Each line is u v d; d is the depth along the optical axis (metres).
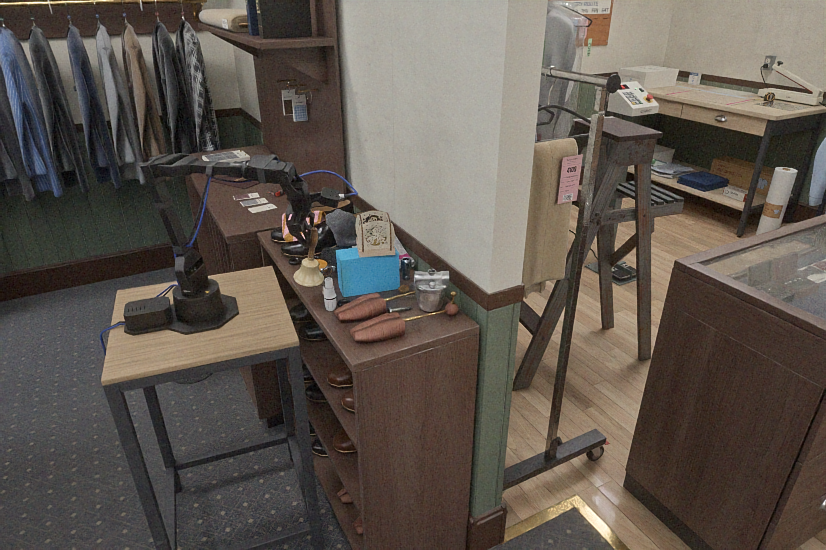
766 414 1.511
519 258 1.408
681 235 4.190
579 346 2.916
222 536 1.919
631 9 4.719
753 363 1.513
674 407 1.792
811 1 3.967
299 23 1.911
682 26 4.892
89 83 2.678
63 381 2.679
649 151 2.252
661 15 4.900
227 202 2.266
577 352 2.868
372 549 1.606
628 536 1.909
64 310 3.269
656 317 3.163
